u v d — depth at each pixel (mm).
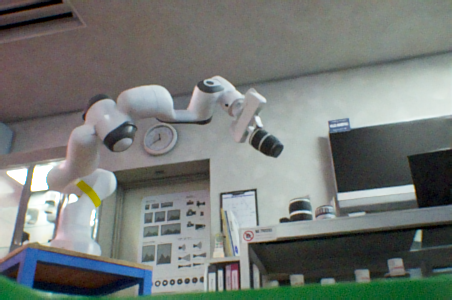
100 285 1769
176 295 299
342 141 2992
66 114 3761
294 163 3104
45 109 3707
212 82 1746
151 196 3525
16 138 3756
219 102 1777
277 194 3025
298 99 3339
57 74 3330
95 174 1733
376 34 3071
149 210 3472
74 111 3744
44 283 1680
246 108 1706
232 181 3142
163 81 3437
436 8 2885
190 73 3365
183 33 3005
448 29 3052
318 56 3245
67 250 1418
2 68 3255
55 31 2951
